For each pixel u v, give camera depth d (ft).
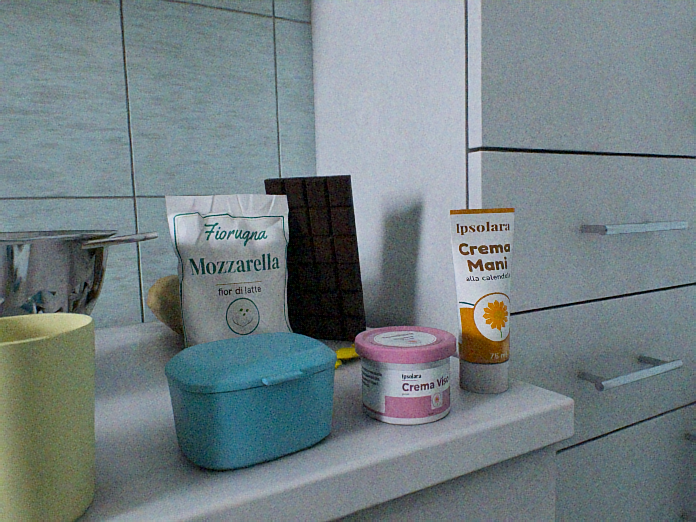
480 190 1.580
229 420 0.886
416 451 0.987
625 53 1.855
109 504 0.814
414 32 1.798
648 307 2.037
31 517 0.712
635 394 2.038
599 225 1.751
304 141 2.524
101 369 1.545
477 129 1.572
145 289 2.223
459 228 1.238
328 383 1.000
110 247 2.145
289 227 1.700
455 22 1.614
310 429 0.974
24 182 1.983
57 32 1.999
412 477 0.987
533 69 1.644
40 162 2.004
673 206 2.067
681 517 2.271
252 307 1.543
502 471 1.173
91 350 0.786
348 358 1.521
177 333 1.991
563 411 1.184
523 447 1.129
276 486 0.857
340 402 1.220
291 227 1.690
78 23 2.030
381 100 2.009
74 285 1.181
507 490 1.186
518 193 1.653
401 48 1.871
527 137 1.654
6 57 1.927
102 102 2.091
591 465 1.938
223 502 0.815
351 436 1.034
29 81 1.967
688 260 2.148
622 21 1.834
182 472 0.909
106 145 2.109
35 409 0.698
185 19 2.219
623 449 2.027
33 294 1.082
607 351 1.933
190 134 2.264
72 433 0.746
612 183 1.874
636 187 1.943
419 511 1.065
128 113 2.147
